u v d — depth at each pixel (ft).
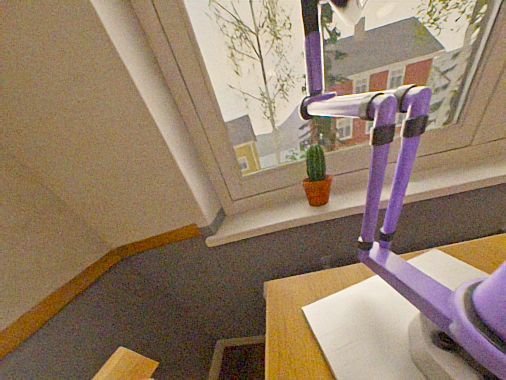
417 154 1.522
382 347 0.698
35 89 0.807
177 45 1.013
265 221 1.495
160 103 1.031
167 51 1.022
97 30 0.690
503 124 1.333
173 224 1.471
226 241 1.515
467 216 1.480
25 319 0.938
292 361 0.803
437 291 0.552
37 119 0.896
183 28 0.962
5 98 0.820
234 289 2.150
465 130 1.373
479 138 1.404
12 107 0.848
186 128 1.336
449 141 1.438
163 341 2.014
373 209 0.617
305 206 1.548
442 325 0.504
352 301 0.927
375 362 0.661
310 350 0.823
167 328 2.127
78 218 1.351
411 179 1.480
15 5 0.619
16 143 0.968
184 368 2.251
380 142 0.461
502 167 1.227
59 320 1.113
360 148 1.507
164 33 0.974
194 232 1.505
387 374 0.616
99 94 0.846
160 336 1.987
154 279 1.982
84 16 0.658
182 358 2.262
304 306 1.049
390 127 0.430
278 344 0.893
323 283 1.159
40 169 1.086
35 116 0.886
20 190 1.023
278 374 0.770
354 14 0.631
